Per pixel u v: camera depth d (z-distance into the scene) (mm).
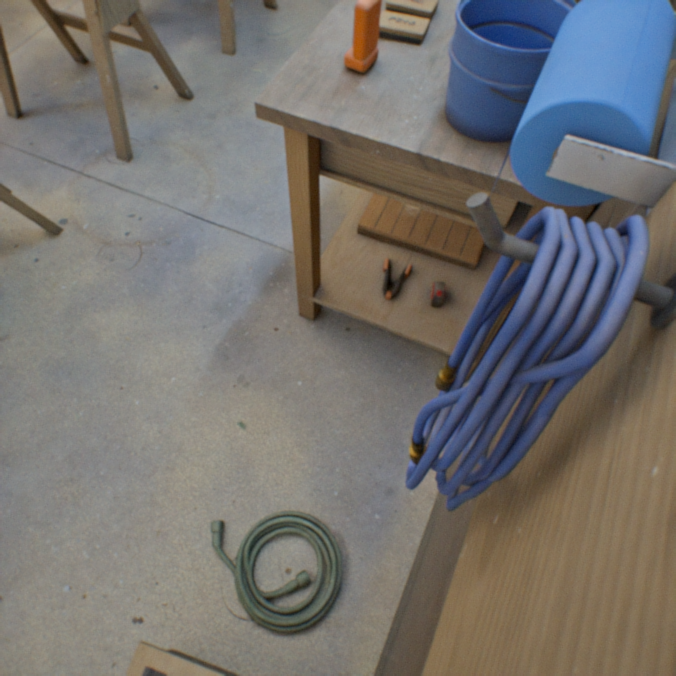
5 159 2167
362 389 1625
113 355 1690
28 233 1959
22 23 2690
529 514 483
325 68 1062
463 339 590
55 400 1610
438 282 1576
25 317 1766
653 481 288
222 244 1927
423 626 878
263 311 1775
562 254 361
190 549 1389
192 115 2307
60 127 2269
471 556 644
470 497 620
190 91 2334
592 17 558
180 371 1659
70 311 1778
